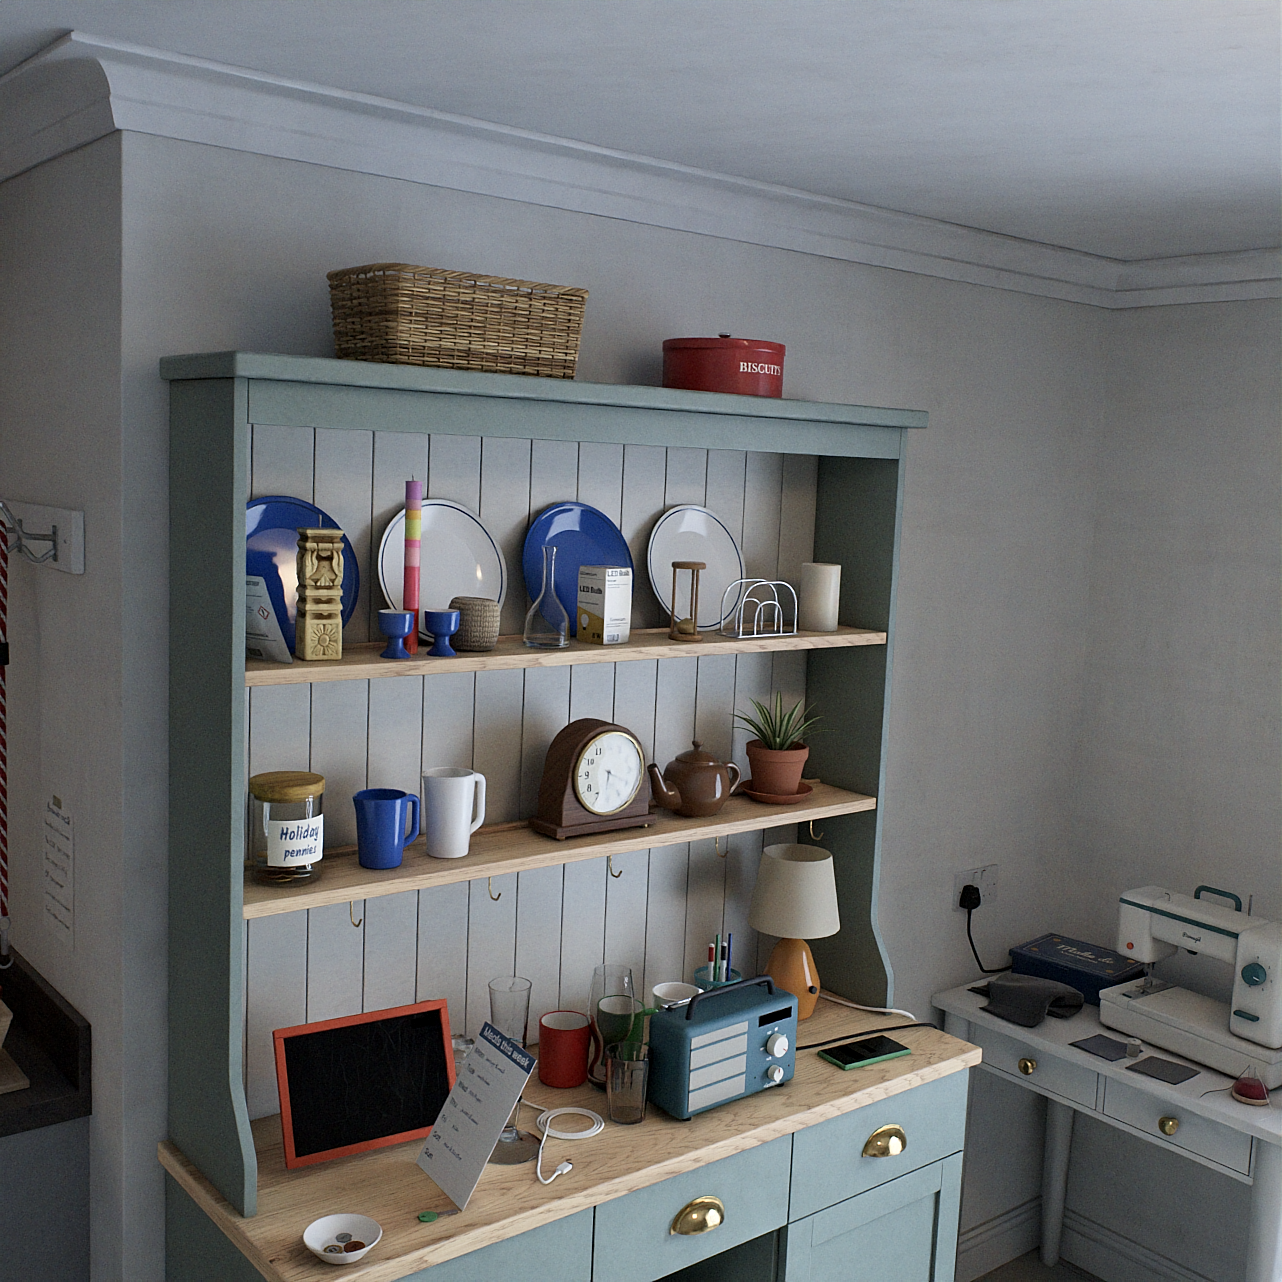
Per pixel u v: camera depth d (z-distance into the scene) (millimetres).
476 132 2071
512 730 2262
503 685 2240
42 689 2173
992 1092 3280
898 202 2530
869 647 2549
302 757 2035
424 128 2033
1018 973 3154
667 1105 2110
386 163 2030
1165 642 3141
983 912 3175
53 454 2082
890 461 2492
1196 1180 3137
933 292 2825
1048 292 3036
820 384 2656
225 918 1796
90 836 2024
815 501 2633
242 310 1939
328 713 2053
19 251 2170
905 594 2880
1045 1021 2933
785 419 2292
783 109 1916
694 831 2278
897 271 2752
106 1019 2004
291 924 2056
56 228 2028
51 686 2137
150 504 1891
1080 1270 3356
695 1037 2087
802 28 1564
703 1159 2031
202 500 1797
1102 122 1913
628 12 1534
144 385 1867
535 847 2127
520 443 2207
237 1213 1803
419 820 2036
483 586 2158
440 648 1973
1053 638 3220
